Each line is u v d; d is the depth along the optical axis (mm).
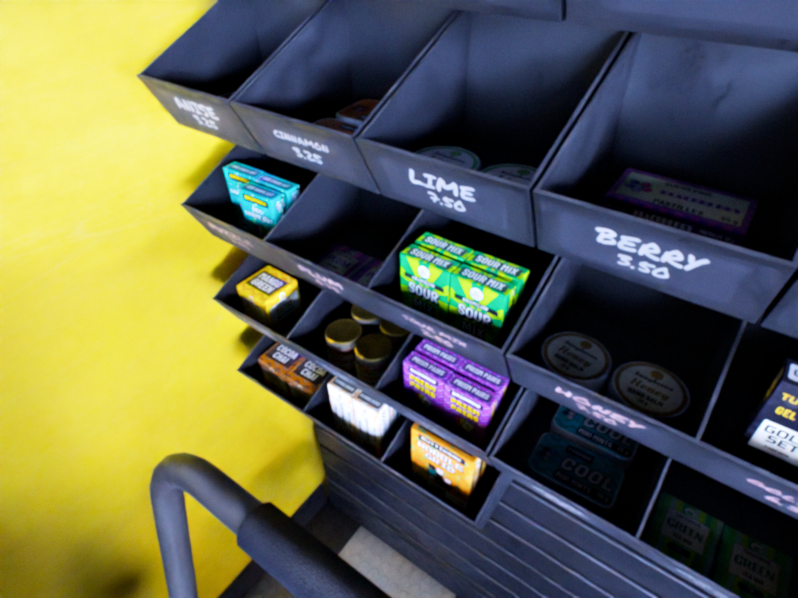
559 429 594
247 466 1075
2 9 480
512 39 448
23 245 569
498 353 432
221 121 509
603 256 345
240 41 611
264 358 840
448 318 504
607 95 375
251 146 522
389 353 645
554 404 645
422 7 481
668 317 504
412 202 433
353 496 1312
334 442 1188
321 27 514
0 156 521
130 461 810
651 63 395
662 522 523
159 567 963
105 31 557
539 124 475
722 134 393
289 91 511
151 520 899
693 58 378
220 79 608
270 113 438
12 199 544
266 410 1057
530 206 344
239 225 692
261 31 620
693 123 400
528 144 493
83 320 659
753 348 470
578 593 900
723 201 391
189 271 767
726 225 366
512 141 501
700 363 491
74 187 590
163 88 518
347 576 263
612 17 272
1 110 507
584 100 357
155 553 939
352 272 606
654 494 472
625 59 379
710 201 392
